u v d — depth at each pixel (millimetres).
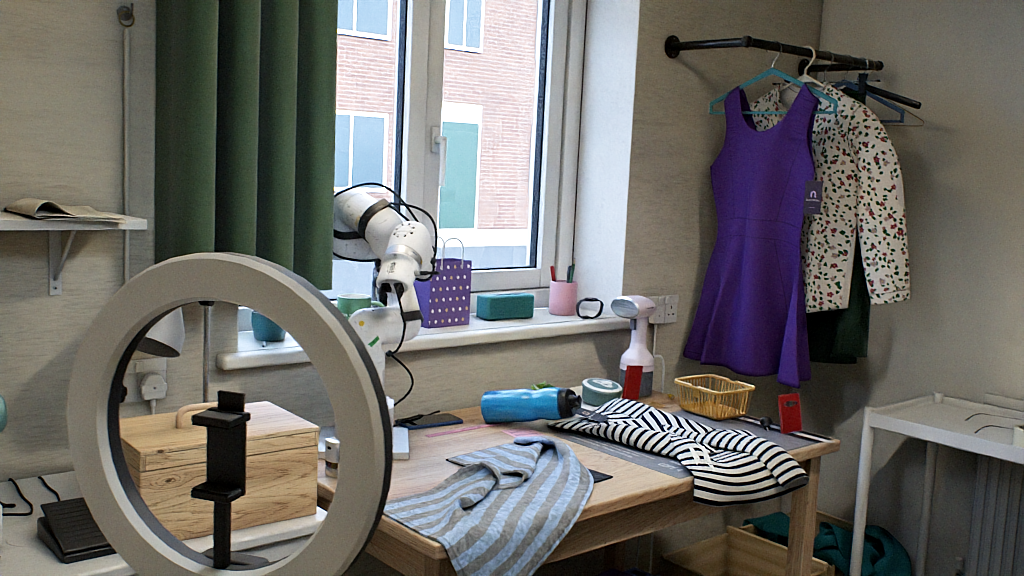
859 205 2790
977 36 3022
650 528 2057
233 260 784
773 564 3116
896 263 2771
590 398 2627
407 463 2069
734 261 2906
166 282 800
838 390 3430
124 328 822
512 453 2089
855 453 3391
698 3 3000
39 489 1840
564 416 2329
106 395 844
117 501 844
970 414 2925
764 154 2807
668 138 2988
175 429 1703
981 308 3049
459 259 2687
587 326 2799
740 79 3173
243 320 2403
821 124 2861
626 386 2695
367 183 2098
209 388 2141
